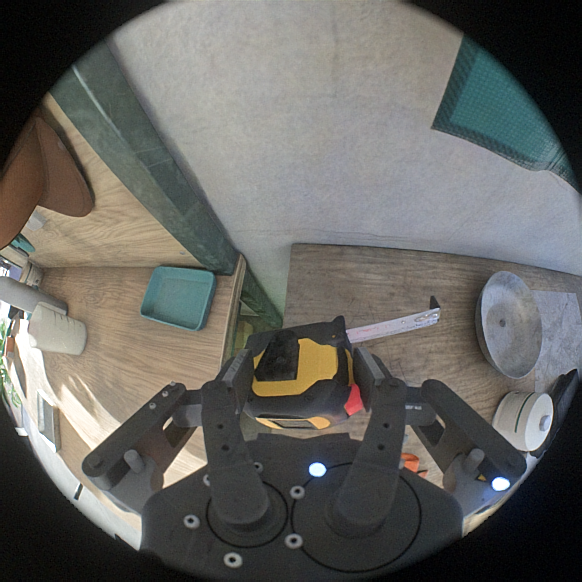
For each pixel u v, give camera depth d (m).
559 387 0.100
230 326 0.263
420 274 0.223
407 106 0.086
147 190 0.124
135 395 0.226
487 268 0.210
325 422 0.102
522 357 0.143
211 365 0.235
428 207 0.166
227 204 0.203
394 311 0.212
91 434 0.199
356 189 0.166
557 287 0.166
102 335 0.272
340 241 0.249
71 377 0.246
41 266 0.401
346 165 0.144
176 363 0.240
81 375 0.246
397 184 0.151
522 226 0.138
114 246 0.238
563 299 0.154
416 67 0.059
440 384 0.065
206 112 0.105
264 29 0.053
